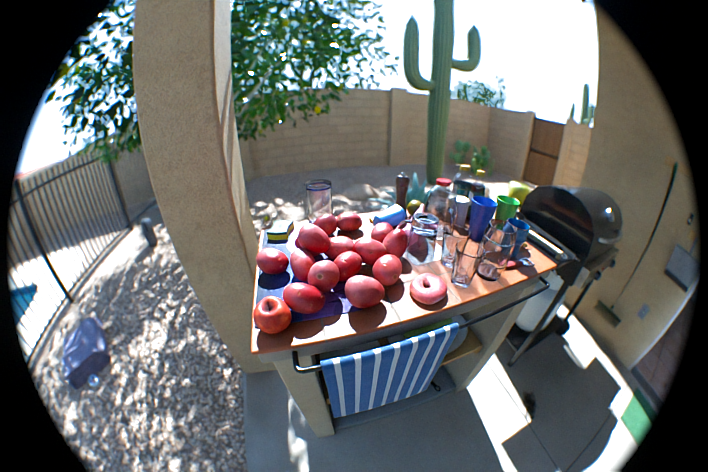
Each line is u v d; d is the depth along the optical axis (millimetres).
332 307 481
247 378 1155
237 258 792
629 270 914
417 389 592
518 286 565
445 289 491
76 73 481
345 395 482
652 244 711
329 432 864
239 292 870
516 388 1023
